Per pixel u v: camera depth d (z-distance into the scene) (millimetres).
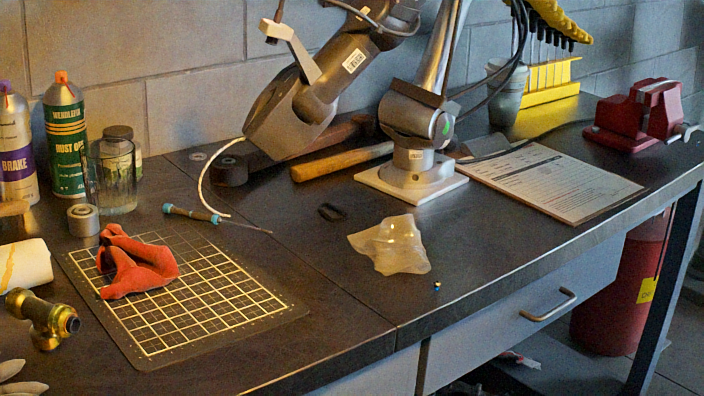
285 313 814
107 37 1172
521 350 1741
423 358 896
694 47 2481
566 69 1635
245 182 1164
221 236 993
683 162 1234
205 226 1014
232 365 724
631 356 1995
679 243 1410
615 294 1939
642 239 1851
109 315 797
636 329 1966
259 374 711
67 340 749
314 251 957
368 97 1543
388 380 854
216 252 945
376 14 981
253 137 999
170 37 1240
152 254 861
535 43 1840
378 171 1188
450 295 852
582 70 2013
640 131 1308
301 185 1156
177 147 1308
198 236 986
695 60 2515
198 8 1255
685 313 2184
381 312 820
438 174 1140
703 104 2678
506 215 1053
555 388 1583
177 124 1295
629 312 1940
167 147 1296
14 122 1007
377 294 857
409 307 829
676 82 1301
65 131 1054
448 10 1115
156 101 1258
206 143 1341
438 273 901
